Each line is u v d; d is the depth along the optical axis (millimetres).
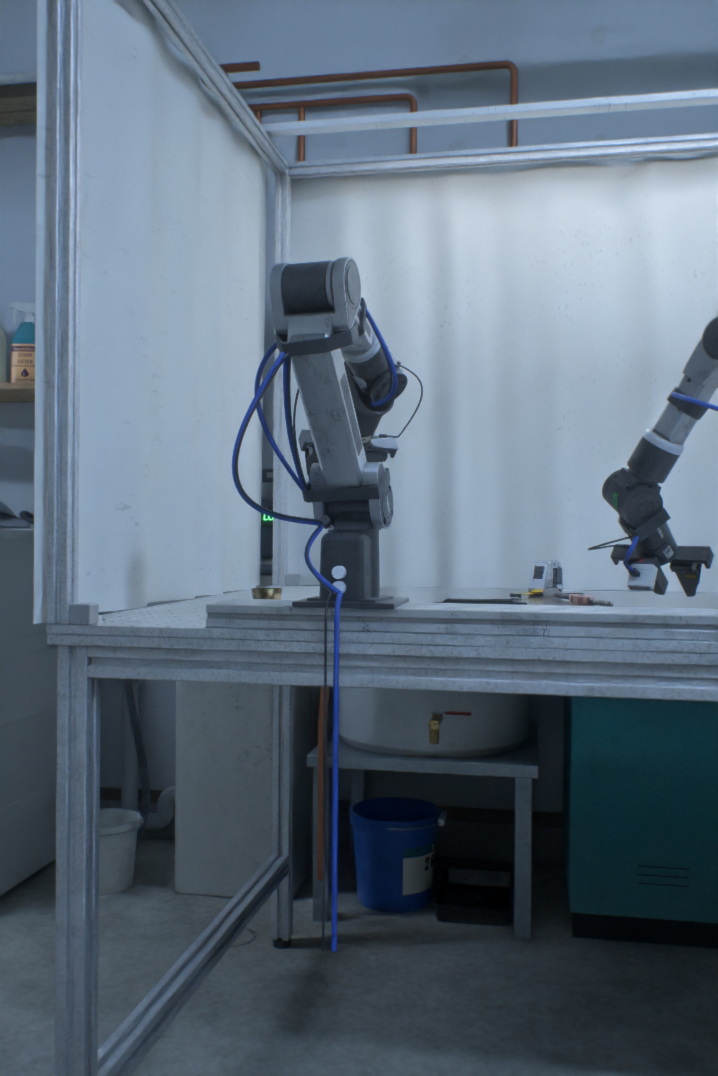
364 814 2667
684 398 1214
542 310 2223
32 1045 1834
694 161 2166
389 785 2978
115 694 3138
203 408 1908
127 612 1474
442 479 2279
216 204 1944
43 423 1290
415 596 1916
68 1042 1286
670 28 2833
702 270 2159
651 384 2176
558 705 2888
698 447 2161
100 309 1480
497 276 2260
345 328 1103
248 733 2579
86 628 1260
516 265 2244
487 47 2928
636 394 2194
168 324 1747
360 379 1335
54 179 1271
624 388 2207
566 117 2886
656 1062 1792
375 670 1208
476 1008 1992
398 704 2416
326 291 1094
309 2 3026
